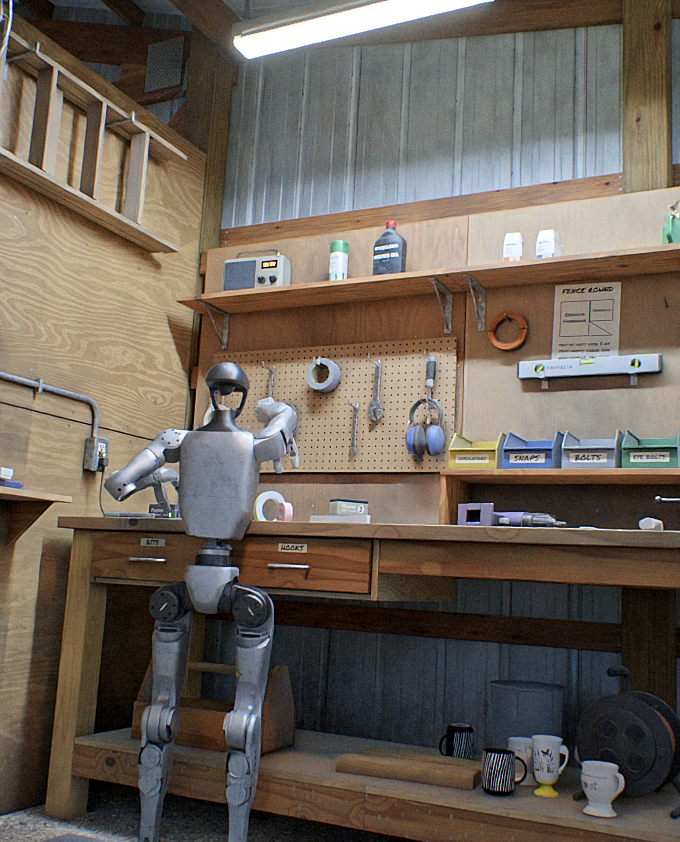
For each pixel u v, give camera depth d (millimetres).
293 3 3955
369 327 3363
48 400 3021
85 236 3199
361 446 3268
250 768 2369
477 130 3529
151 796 2414
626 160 3054
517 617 3093
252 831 2796
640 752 2265
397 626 3276
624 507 2851
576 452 2711
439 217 3486
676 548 2161
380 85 3758
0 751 2802
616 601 2997
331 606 3405
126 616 3332
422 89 3668
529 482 2953
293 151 3896
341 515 3030
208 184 3869
